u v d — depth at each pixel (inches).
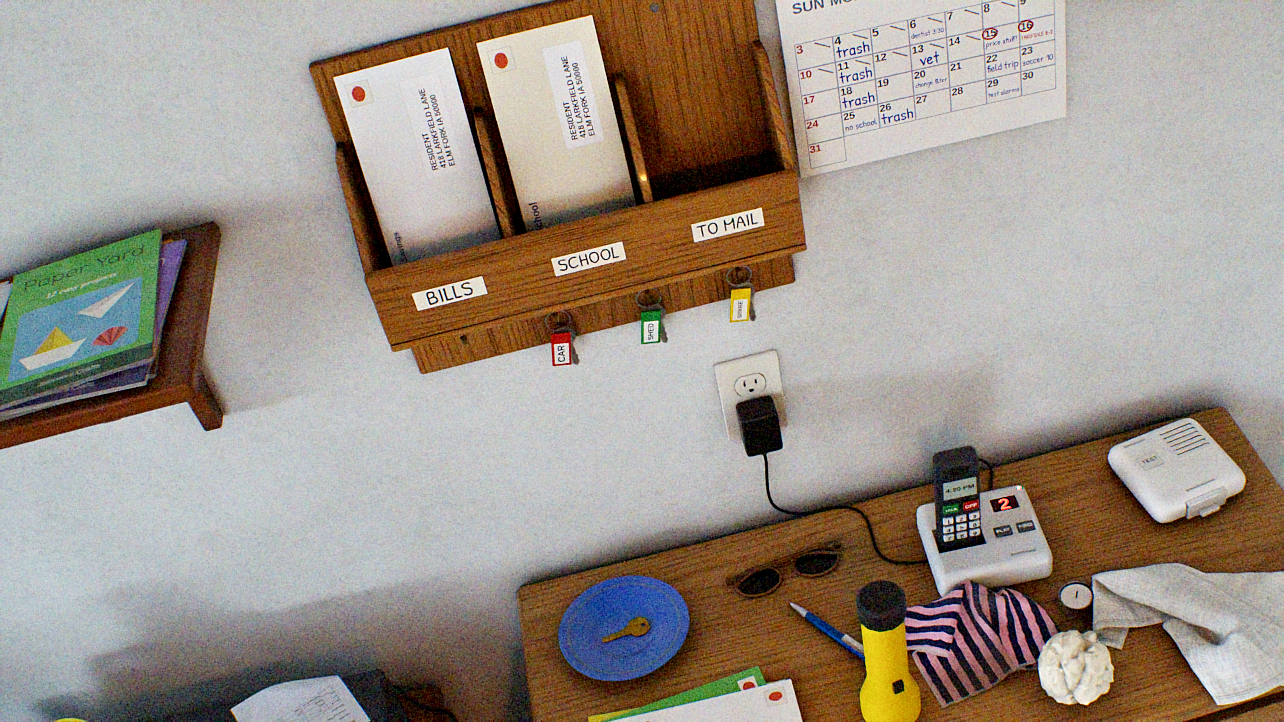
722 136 51.71
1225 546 58.92
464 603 65.73
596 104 49.04
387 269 48.68
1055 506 62.51
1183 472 60.86
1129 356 63.21
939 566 59.17
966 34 50.92
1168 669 54.77
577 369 58.05
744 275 55.92
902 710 54.39
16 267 50.22
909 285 58.31
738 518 65.29
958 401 63.05
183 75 46.81
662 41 48.84
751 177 53.06
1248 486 61.23
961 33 50.86
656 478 62.74
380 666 67.57
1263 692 52.89
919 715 55.41
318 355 55.29
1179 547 59.38
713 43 49.23
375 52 47.17
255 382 55.56
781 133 48.98
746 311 55.83
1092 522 61.39
